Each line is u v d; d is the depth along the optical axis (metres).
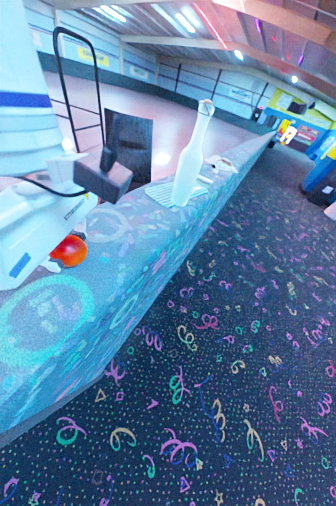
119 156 1.160
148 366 0.846
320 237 2.613
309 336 1.234
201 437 0.703
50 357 0.168
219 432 0.729
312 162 11.962
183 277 1.323
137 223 0.349
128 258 0.278
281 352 1.088
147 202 0.417
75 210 0.205
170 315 1.075
